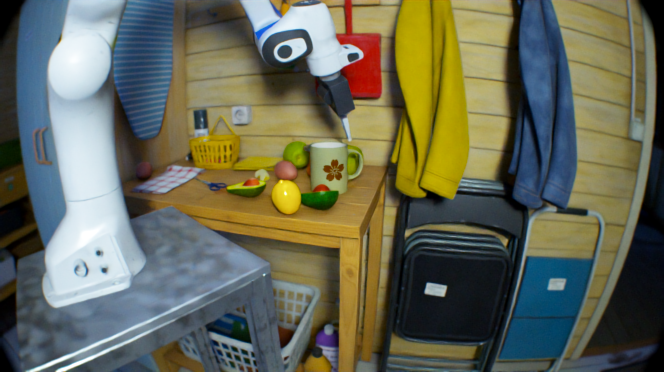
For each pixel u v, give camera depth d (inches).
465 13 34.62
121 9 14.67
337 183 32.94
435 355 52.00
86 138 14.22
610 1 26.07
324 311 55.03
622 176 33.58
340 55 27.88
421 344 51.97
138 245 19.37
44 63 30.53
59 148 13.82
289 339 51.31
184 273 18.79
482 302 39.54
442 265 40.51
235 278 18.64
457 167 32.04
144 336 14.08
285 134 46.71
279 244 53.01
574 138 27.99
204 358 33.99
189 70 47.73
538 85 27.61
